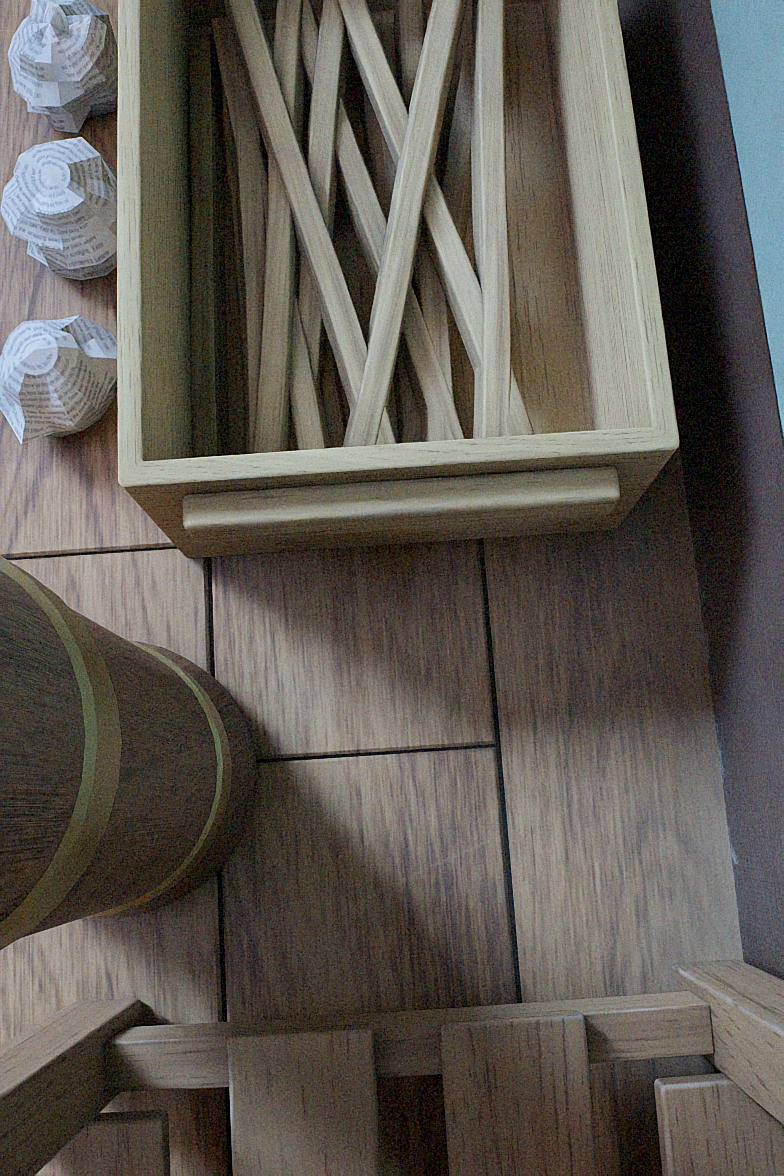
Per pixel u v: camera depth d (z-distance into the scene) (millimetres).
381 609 464
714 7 384
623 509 435
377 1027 373
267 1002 430
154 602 466
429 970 431
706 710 451
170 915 438
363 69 464
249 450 433
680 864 438
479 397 439
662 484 473
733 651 418
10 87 524
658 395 365
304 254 453
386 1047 371
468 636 460
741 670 410
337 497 372
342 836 443
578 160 457
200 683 430
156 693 317
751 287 369
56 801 217
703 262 421
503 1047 359
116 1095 385
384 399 433
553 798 445
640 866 438
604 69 395
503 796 448
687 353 453
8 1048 342
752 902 413
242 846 444
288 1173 352
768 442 364
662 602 462
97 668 247
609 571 465
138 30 402
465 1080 357
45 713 209
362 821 445
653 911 434
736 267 383
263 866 442
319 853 442
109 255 476
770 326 355
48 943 436
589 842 441
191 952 435
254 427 433
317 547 464
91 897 288
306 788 448
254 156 471
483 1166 351
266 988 431
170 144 452
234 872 441
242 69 473
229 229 495
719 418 416
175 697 347
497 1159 351
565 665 457
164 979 433
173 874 382
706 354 426
